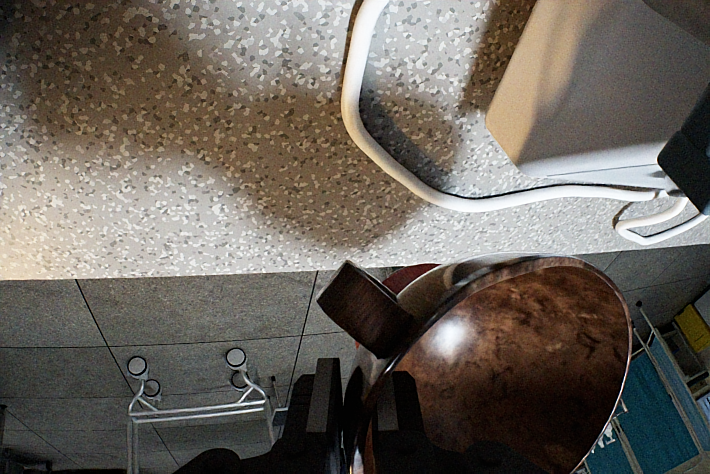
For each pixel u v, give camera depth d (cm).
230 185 19.9
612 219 32.2
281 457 8.6
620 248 37.0
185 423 274.5
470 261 11.8
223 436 313.5
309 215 22.9
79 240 19.6
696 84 8.9
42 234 18.5
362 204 23.3
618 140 11.7
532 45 15.0
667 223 36.2
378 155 19.9
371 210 23.9
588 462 382.4
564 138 13.9
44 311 148.4
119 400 224.9
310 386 12.0
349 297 10.8
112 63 13.7
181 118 16.4
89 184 17.3
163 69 14.6
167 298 163.2
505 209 27.1
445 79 18.4
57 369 183.6
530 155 15.7
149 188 18.6
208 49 14.6
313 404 10.6
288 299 185.3
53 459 292.2
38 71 12.8
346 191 22.3
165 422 265.9
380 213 24.3
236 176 19.6
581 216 30.4
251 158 19.0
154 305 164.4
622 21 10.9
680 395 308.4
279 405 235.7
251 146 18.5
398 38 16.3
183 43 14.1
